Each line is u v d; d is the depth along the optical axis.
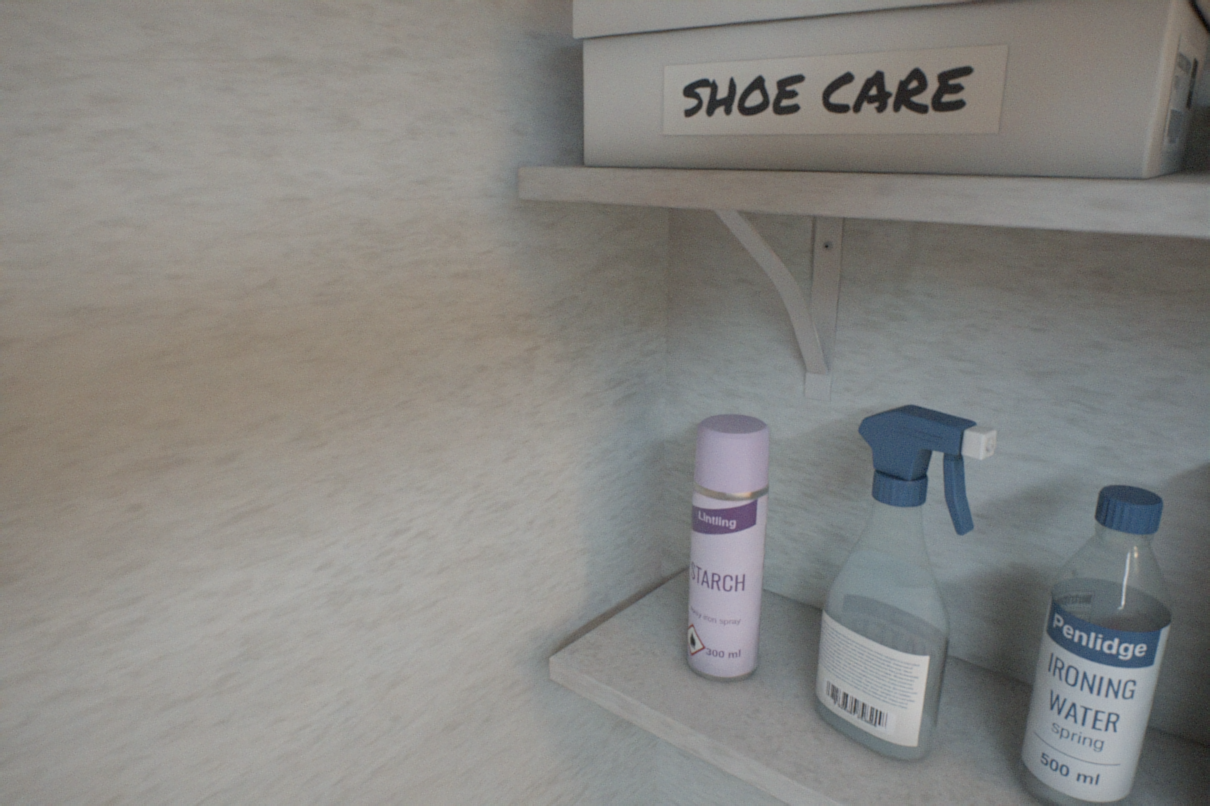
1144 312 0.562
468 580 0.679
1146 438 0.578
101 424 0.443
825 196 0.440
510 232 0.644
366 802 0.638
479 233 0.621
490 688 0.724
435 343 0.608
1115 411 0.587
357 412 0.568
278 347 0.514
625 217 0.746
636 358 0.797
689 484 0.851
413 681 0.653
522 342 0.676
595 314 0.740
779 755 0.590
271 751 0.563
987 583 0.674
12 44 0.382
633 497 0.836
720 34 0.475
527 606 0.742
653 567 0.889
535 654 0.763
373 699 0.625
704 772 0.927
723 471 0.623
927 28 0.408
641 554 0.866
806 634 0.738
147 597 0.479
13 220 0.396
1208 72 0.512
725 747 0.600
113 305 0.437
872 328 0.690
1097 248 0.572
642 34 0.506
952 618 0.700
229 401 0.496
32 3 0.385
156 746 0.499
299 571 0.555
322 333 0.536
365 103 0.529
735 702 0.648
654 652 0.713
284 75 0.485
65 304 0.420
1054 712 0.519
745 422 0.642
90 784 0.472
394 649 0.632
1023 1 0.380
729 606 0.652
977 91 0.400
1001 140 0.399
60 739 0.455
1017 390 0.627
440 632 0.666
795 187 0.450
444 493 0.642
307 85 0.497
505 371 0.668
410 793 0.673
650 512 0.865
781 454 0.773
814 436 0.747
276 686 0.557
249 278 0.492
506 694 0.742
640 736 0.934
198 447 0.487
